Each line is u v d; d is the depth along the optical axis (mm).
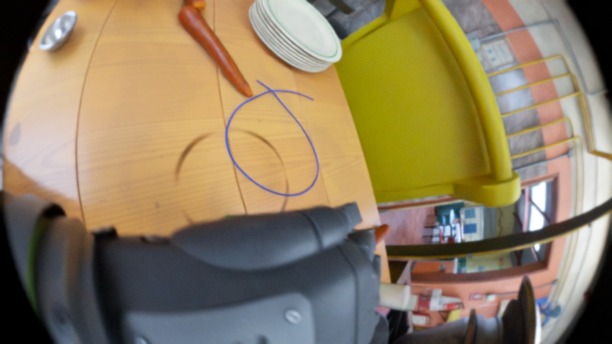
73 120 71
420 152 607
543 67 432
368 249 65
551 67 361
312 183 276
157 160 139
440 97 512
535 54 452
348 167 354
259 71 247
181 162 155
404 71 579
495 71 795
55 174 54
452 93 478
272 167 233
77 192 73
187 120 166
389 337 677
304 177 268
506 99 791
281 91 271
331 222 54
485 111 339
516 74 663
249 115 223
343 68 758
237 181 198
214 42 177
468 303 1101
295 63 276
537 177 673
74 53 55
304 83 315
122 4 90
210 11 197
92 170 89
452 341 253
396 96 627
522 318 99
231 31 222
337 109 373
